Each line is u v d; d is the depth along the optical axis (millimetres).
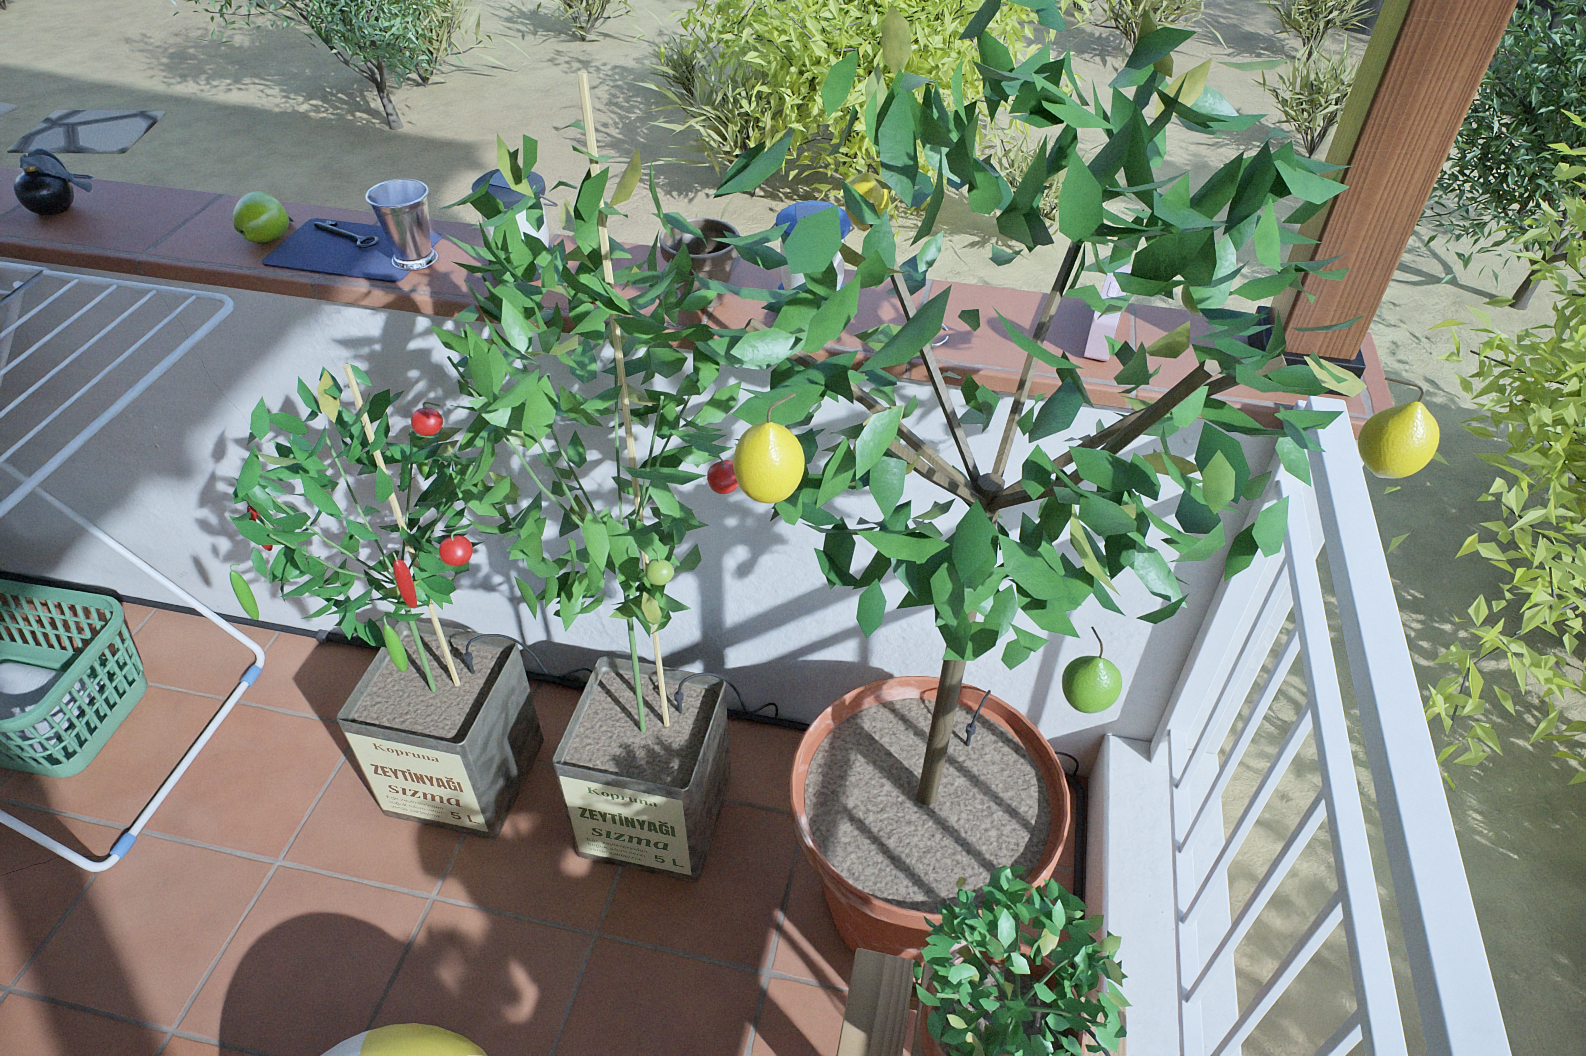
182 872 1859
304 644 2235
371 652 2220
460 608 2079
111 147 3968
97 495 2087
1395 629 1022
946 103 3503
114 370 1823
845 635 1878
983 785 1617
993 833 1558
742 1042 1658
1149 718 1851
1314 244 1275
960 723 1700
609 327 1354
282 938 1774
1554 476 1938
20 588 2059
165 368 1406
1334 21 4550
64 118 4154
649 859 1823
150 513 2089
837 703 1688
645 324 1137
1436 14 1079
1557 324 2067
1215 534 804
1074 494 878
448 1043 1384
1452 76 1114
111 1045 1649
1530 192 2786
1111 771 1846
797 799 1598
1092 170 824
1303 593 1240
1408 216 1222
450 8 4372
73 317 1490
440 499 1544
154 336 1743
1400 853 863
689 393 1272
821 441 1583
